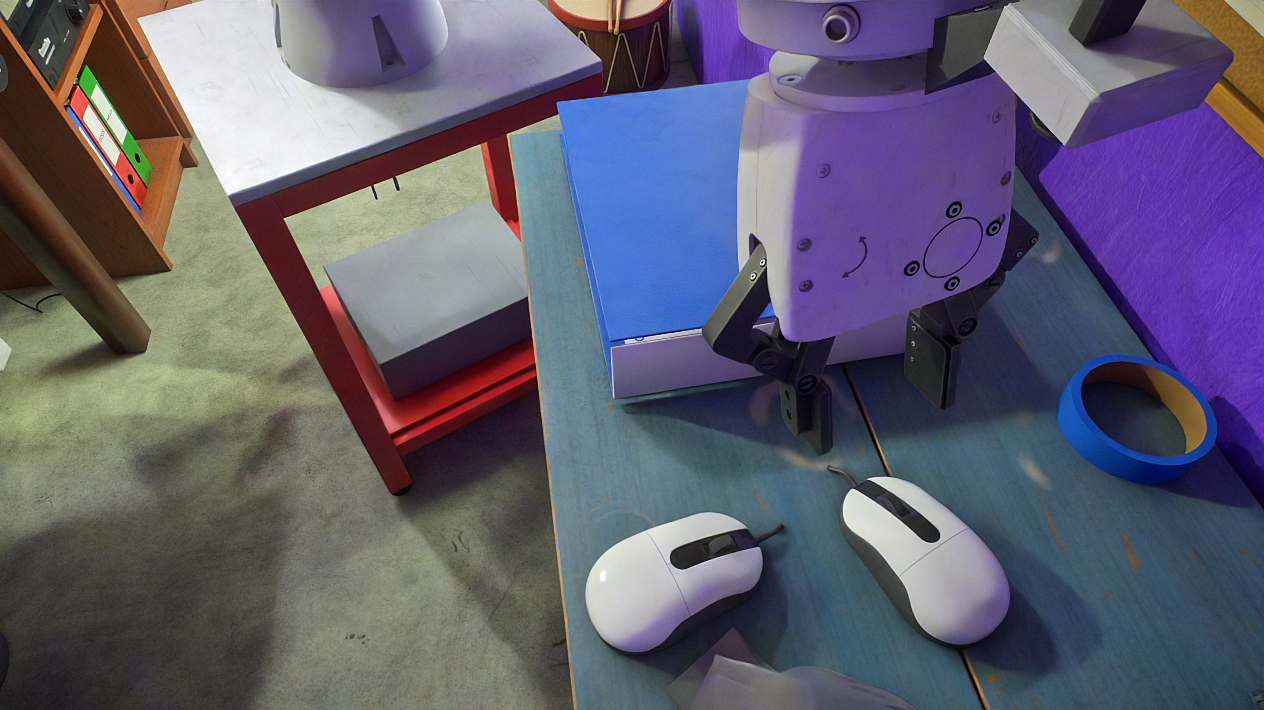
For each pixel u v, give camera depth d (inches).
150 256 64.40
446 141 36.08
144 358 60.51
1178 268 23.04
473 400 51.34
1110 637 18.45
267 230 34.08
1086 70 6.96
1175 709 17.53
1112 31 7.03
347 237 68.29
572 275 25.38
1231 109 19.82
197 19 39.89
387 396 51.02
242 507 52.96
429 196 71.42
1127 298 25.18
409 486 53.26
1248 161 20.41
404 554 50.87
